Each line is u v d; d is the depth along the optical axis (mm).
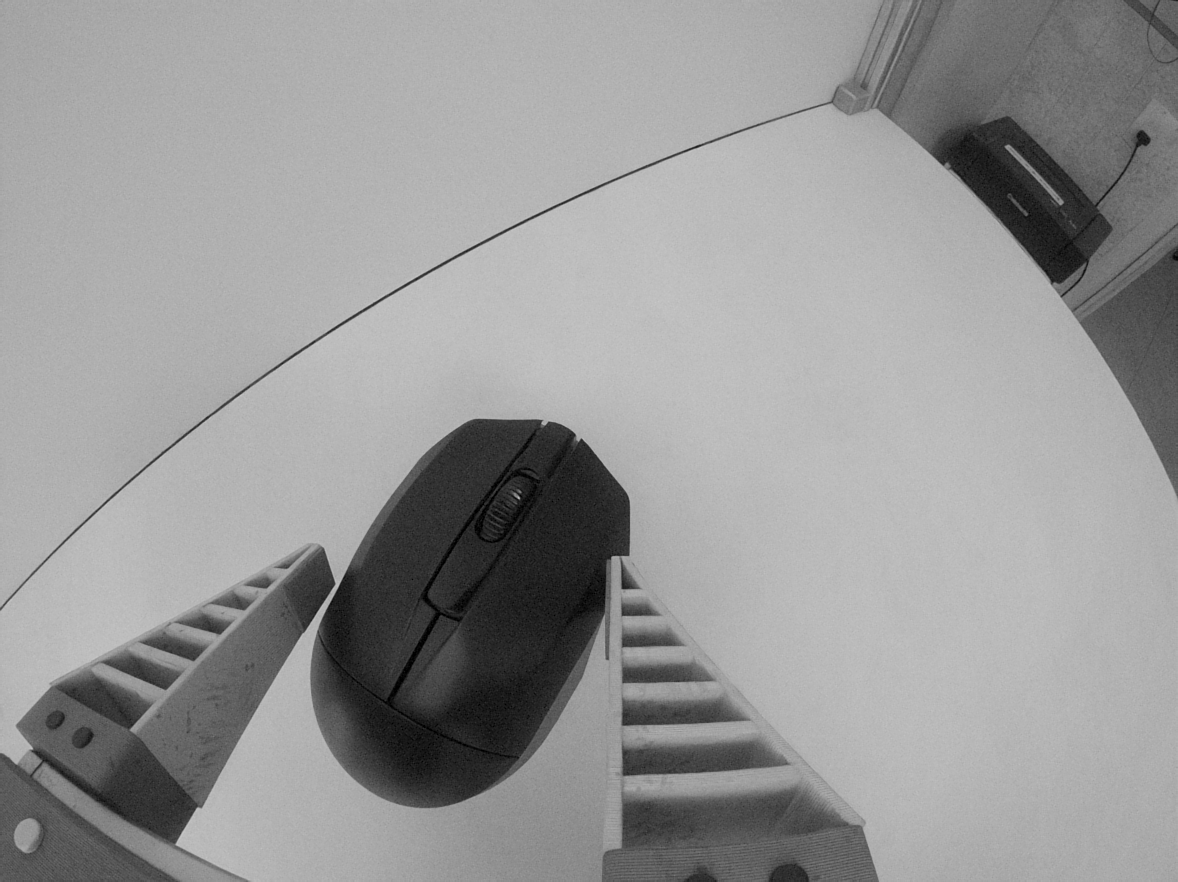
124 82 84
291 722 179
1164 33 244
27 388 130
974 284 236
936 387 216
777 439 212
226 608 84
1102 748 144
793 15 201
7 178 73
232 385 224
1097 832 124
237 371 219
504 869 158
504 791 170
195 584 200
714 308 234
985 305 231
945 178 265
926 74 504
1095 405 208
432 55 146
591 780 171
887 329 228
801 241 246
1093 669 161
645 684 70
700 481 208
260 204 157
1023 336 224
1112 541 182
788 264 242
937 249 244
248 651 81
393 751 86
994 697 166
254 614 84
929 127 657
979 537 191
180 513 212
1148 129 388
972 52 488
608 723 62
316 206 175
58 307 121
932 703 169
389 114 158
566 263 246
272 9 98
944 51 465
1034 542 187
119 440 194
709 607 191
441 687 89
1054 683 163
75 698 54
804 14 202
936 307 231
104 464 196
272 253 179
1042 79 541
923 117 616
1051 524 189
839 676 178
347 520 209
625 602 93
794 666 181
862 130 280
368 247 211
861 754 166
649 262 244
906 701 171
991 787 150
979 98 636
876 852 148
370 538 108
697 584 194
